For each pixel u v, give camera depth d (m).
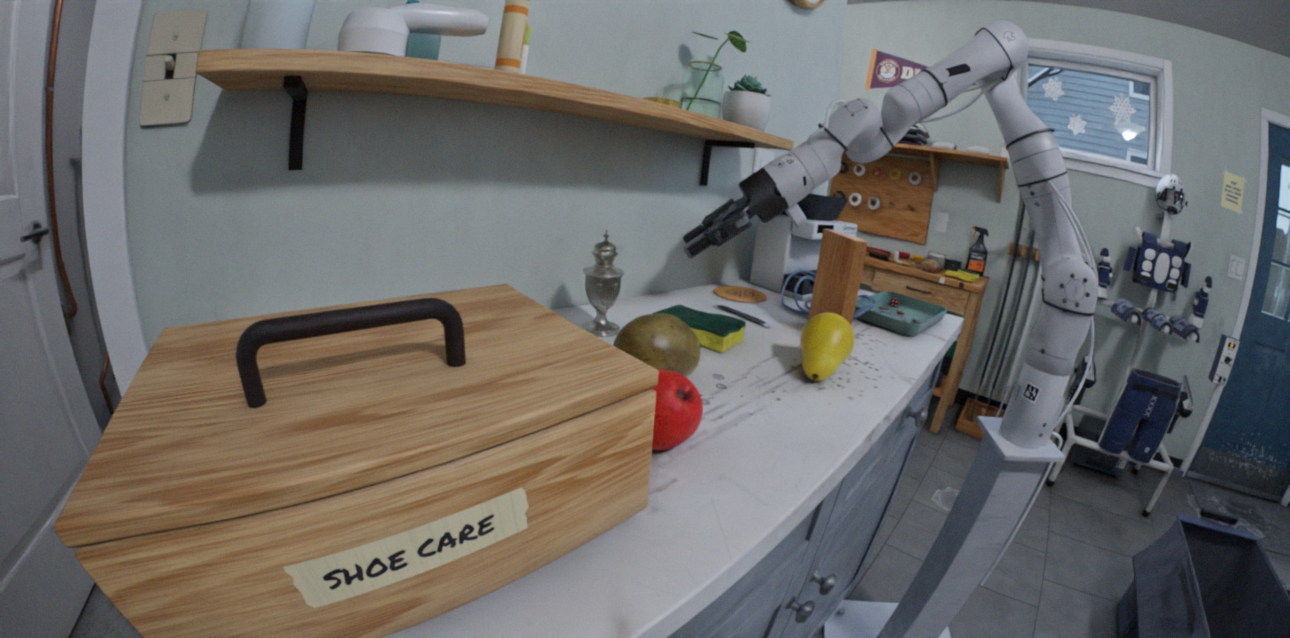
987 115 2.031
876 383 0.465
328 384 0.138
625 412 0.200
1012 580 0.957
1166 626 0.364
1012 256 2.018
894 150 2.310
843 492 0.436
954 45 2.093
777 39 0.826
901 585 1.017
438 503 0.127
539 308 0.277
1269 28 0.583
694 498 0.261
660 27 0.606
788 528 0.262
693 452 0.313
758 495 0.270
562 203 0.562
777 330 0.616
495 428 0.144
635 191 0.652
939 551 0.696
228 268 0.259
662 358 0.373
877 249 2.451
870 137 0.595
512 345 0.215
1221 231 1.132
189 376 0.096
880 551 1.169
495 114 0.461
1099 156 1.687
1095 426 1.539
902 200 2.423
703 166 0.745
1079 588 0.832
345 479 0.098
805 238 0.836
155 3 0.116
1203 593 0.459
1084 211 1.716
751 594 0.322
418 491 0.120
